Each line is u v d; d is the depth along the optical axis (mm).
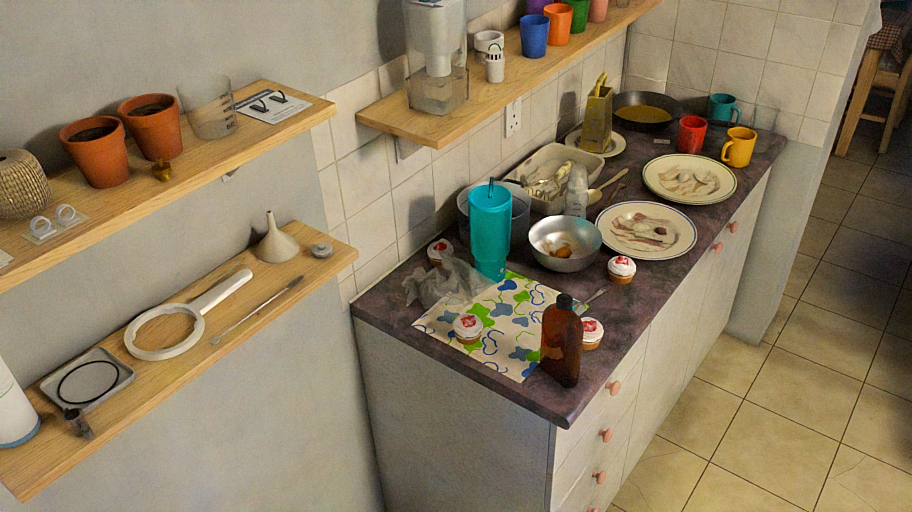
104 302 1125
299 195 1396
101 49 978
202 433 1413
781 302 2934
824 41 2032
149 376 1078
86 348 1128
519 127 2002
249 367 1456
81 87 975
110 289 1125
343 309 1648
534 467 1531
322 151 1404
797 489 2239
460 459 1719
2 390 932
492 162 1967
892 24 3339
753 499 2215
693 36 2258
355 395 1822
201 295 1226
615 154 2118
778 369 2641
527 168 2047
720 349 2731
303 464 1742
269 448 1608
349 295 1647
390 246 1711
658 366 1983
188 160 999
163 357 1103
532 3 1733
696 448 2372
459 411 1602
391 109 1444
